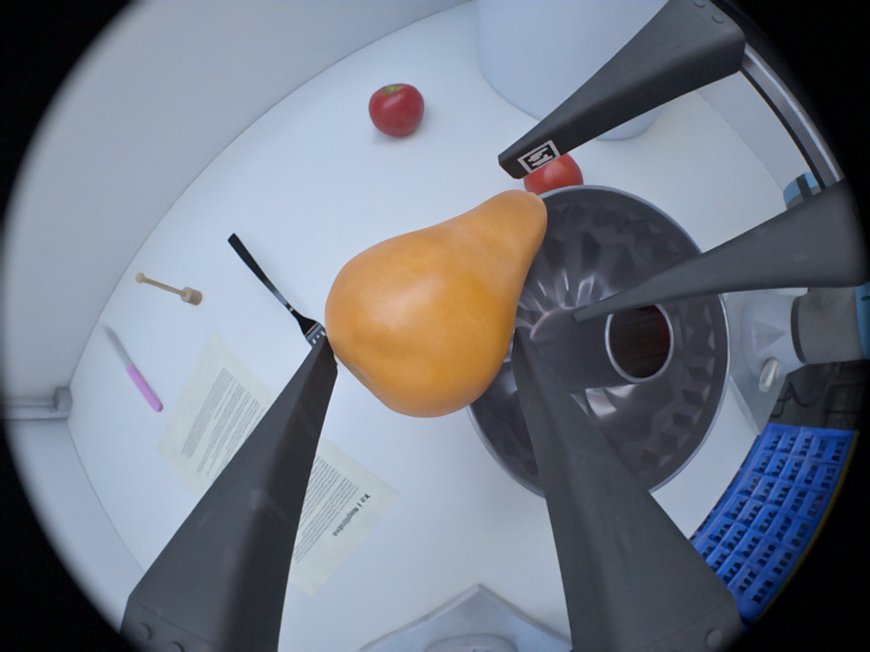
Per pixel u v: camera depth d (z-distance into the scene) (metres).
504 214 0.120
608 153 0.348
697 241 0.326
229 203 0.359
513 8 0.211
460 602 0.262
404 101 0.298
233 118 0.345
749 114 0.300
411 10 0.375
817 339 0.166
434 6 0.391
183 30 0.174
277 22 0.259
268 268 0.341
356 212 0.346
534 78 0.288
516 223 0.119
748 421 0.283
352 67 0.388
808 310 0.181
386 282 0.086
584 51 0.214
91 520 0.253
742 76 0.253
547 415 0.080
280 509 0.065
